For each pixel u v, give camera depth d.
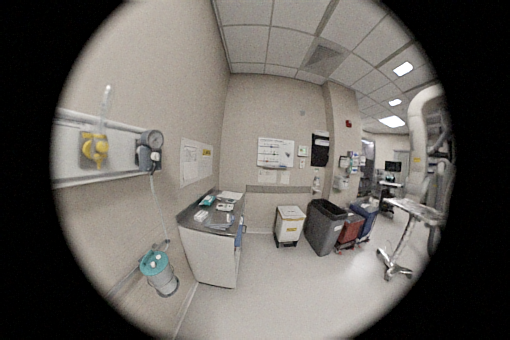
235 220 0.666
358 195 1.411
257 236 1.432
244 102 1.467
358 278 0.416
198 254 0.520
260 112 1.473
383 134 2.420
